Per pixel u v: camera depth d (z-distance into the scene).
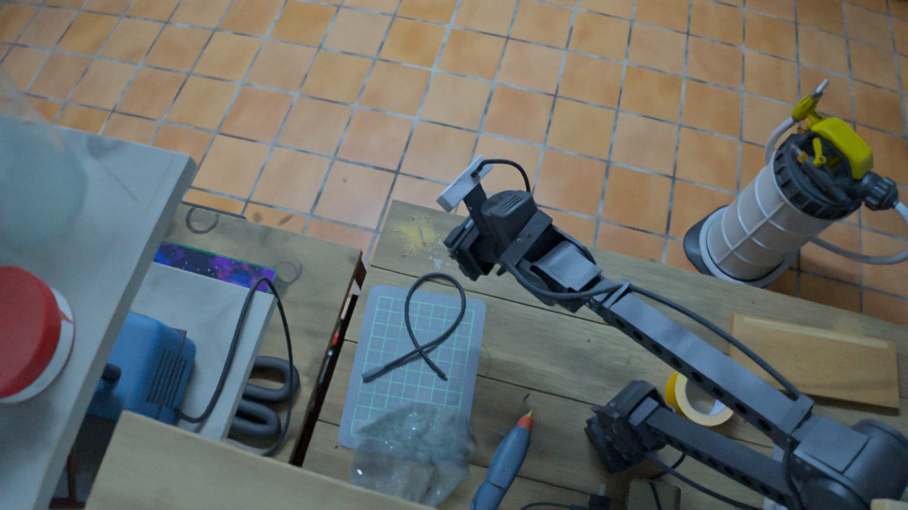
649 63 2.378
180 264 1.087
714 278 1.074
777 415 0.502
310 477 0.352
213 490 0.349
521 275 0.739
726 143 2.226
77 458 0.649
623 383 1.001
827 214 1.468
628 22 2.466
